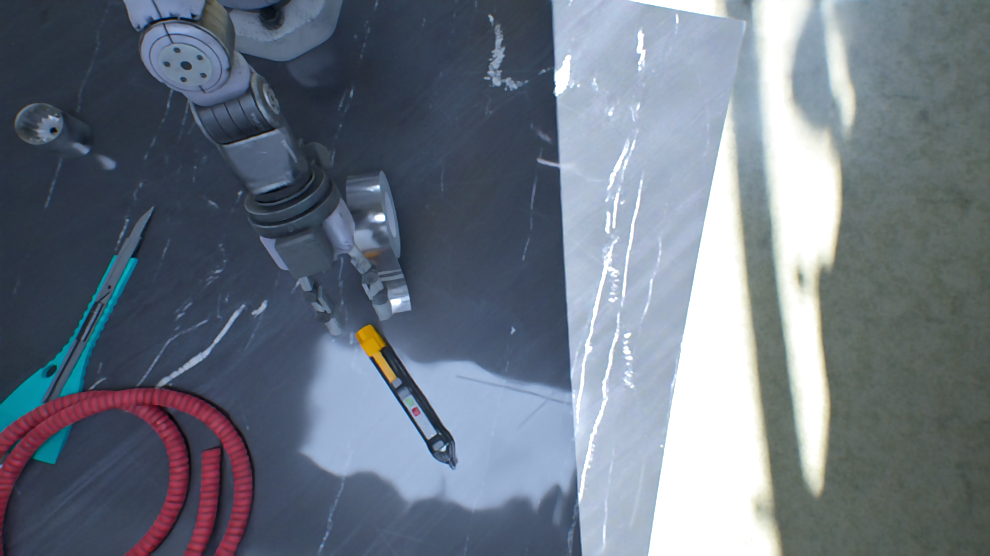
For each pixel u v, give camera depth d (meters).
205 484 0.629
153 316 0.670
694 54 0.708
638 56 0.709
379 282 0.566
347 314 0.668
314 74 0.709
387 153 0.694
